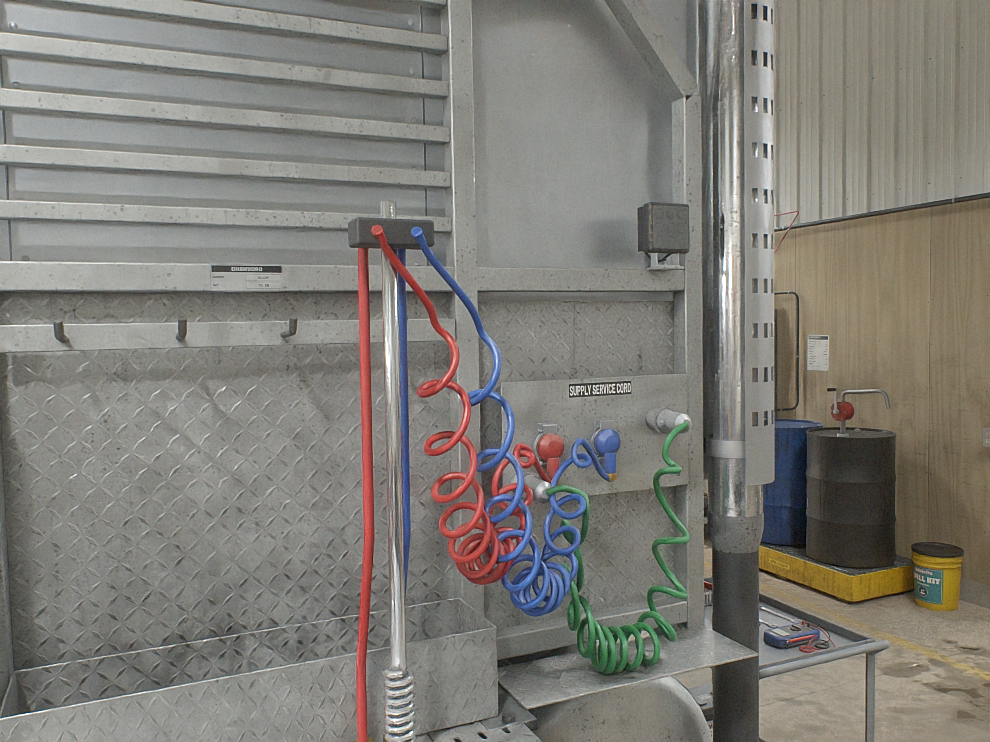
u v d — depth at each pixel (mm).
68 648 1439
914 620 5026
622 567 1909
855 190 6037
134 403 1465
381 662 1430
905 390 5695
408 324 1613
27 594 1409
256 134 1583
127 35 1483
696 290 1905
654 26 1826
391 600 1258
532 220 1834
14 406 1389
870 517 5409
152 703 1278
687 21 1982
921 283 5546
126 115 1408
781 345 6763
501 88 1789
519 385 1721
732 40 1869
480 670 1509
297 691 1371
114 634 1468
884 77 5768
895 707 3905
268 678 1350
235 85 1563
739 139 1879
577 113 1869
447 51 1643
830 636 2799
